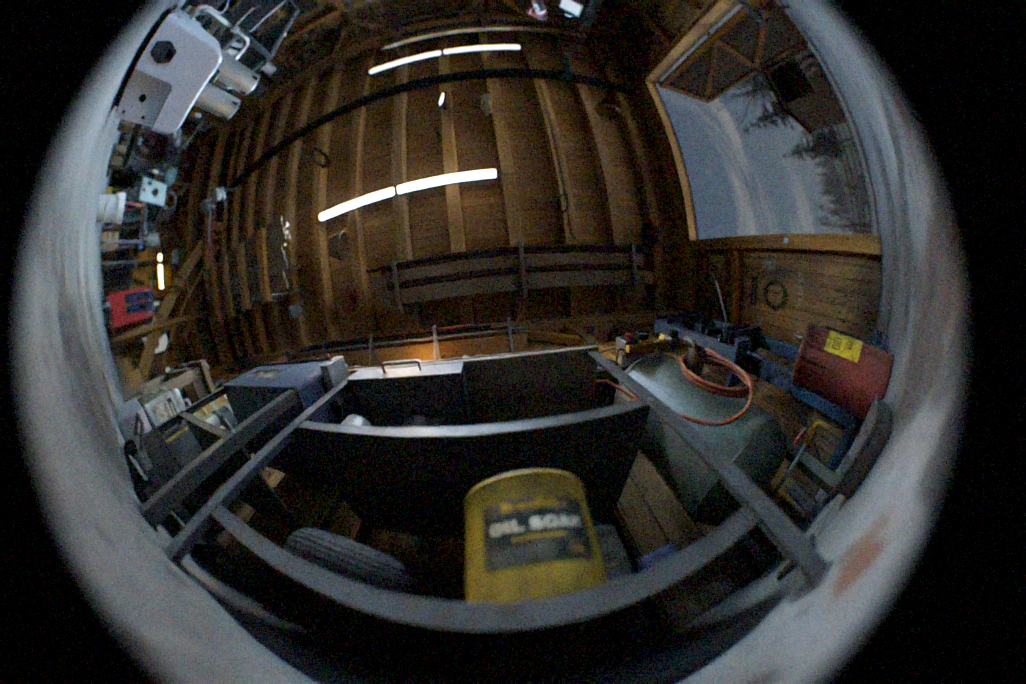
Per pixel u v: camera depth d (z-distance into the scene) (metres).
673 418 0.331
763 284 1.449
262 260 2.058
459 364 0.749
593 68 2.095
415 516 0.540
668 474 0.475
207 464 0.167
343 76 1.974
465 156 2.904
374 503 0.529
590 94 2.380
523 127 2.722
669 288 3.484
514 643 0.216
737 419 0.304
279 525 0.476
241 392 0.553
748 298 1.766
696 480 0.350
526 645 0.206
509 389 0.802
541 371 0.784
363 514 0.558
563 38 1.652
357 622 0.221
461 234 3.062
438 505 0.517
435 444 0.449
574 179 3.001
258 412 0.383
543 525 0.224
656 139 2.377
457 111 2.601
